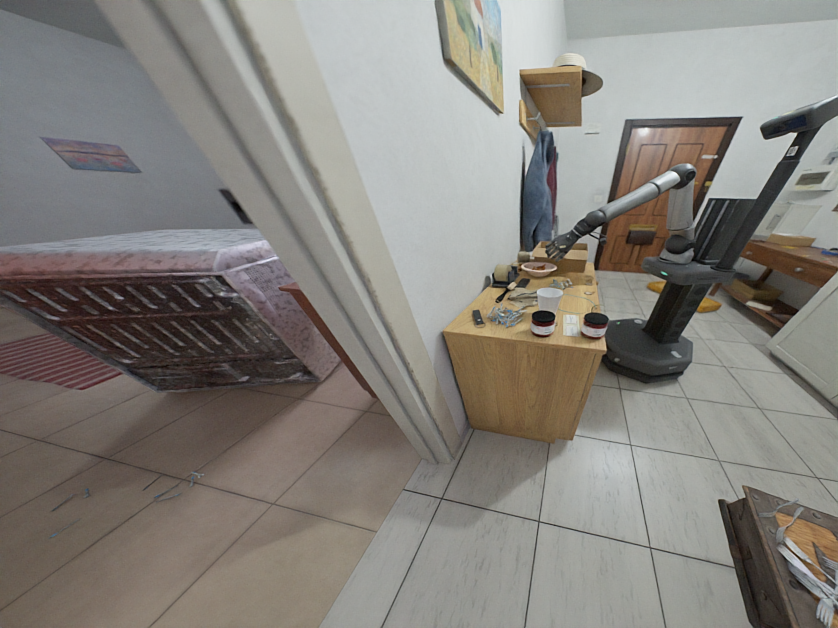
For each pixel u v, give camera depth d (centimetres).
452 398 84.3
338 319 43.4
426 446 81.2
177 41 22.0
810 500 83.2
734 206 89.3
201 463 90.2
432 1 45.6
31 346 152.0
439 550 69.6
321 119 29.2
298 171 28.7
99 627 56.3
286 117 26.4
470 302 86.7
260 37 23.0
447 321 71.7
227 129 25.8
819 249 180.9
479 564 67.1
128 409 111.3
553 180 154.6
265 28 23.2
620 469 91.3
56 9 181.7
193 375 112.8
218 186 306.0
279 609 59.2
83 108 218.2
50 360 140.1
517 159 116.1
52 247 82.3
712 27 185.1
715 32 187.6
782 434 106.4
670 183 79.8
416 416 67.8
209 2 20.5
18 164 196.7
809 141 68.8
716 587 64.1
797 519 66.7
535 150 118.8
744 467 92.9
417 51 43.9
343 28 31.1
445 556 68.5
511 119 98.9
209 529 72.8
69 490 81.3
